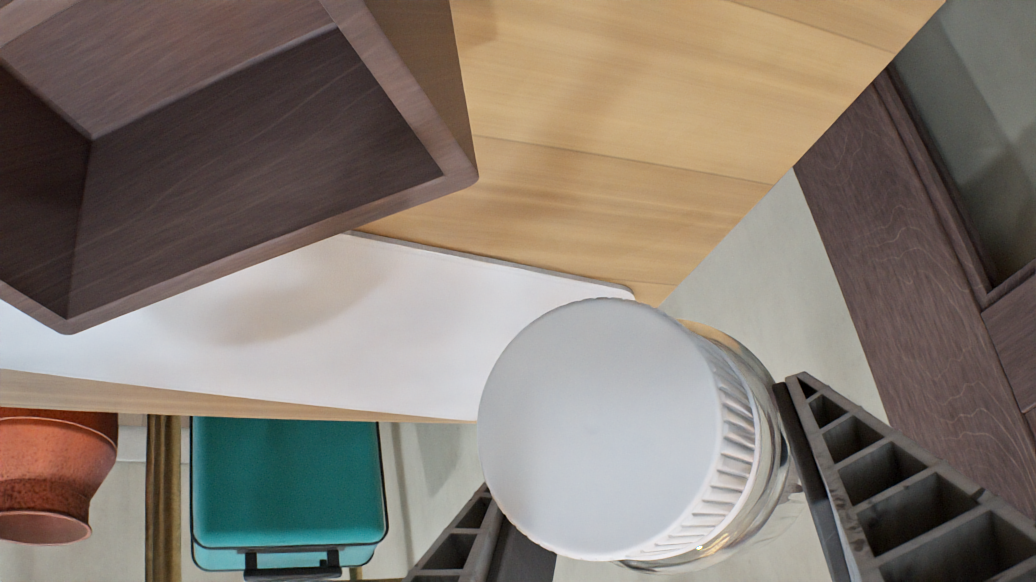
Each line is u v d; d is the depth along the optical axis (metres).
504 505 0.100
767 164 0.394
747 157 0.388
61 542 1.785
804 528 0.835
